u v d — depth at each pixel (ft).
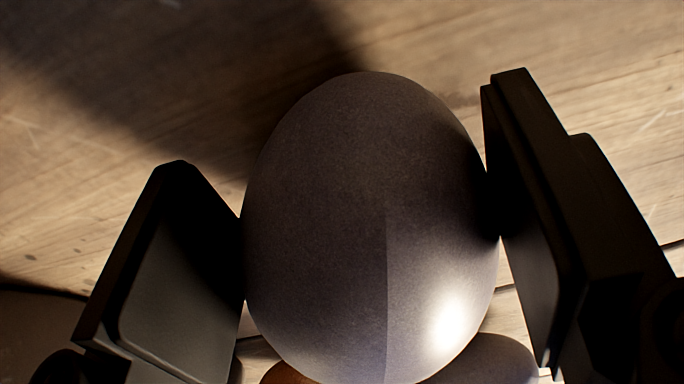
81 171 0.352
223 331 0.244
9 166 0.342
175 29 0.248
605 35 0.252
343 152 0.177
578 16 0.242
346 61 0.271
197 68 0.272
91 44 0.252
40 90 0.278
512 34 0.255
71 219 0.411
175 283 0.211
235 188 0.376
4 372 0.449
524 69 0.181
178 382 0.204
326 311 0.196
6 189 0.368
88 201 0.387
